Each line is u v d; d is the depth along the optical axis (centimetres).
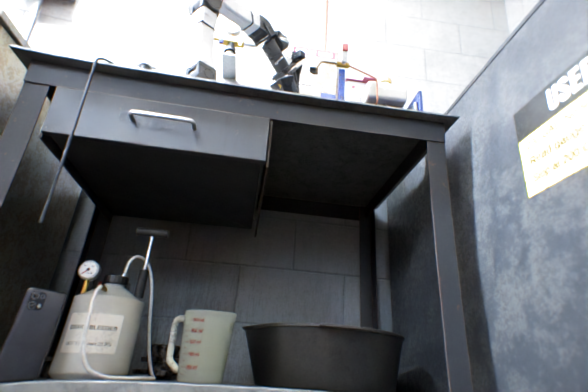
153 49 185.0
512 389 82.3
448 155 118.3
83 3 188.6
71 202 140.0
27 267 118.5
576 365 69.0
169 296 143.7
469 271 100.7
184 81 101.4
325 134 118.8
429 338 117.4
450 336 87.9
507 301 85.8
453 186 113.2
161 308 141.8
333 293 152.9
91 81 98.8
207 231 155.1
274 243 157.2
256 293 148.6
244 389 78.4
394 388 99.6
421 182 134.5
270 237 157.9
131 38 185.5
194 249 151.6
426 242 125.8
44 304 85.1
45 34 179.0
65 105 93.9
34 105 94.6
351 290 154.5
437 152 106.8
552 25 83.7
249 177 105.3
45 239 126.0
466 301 100.6
